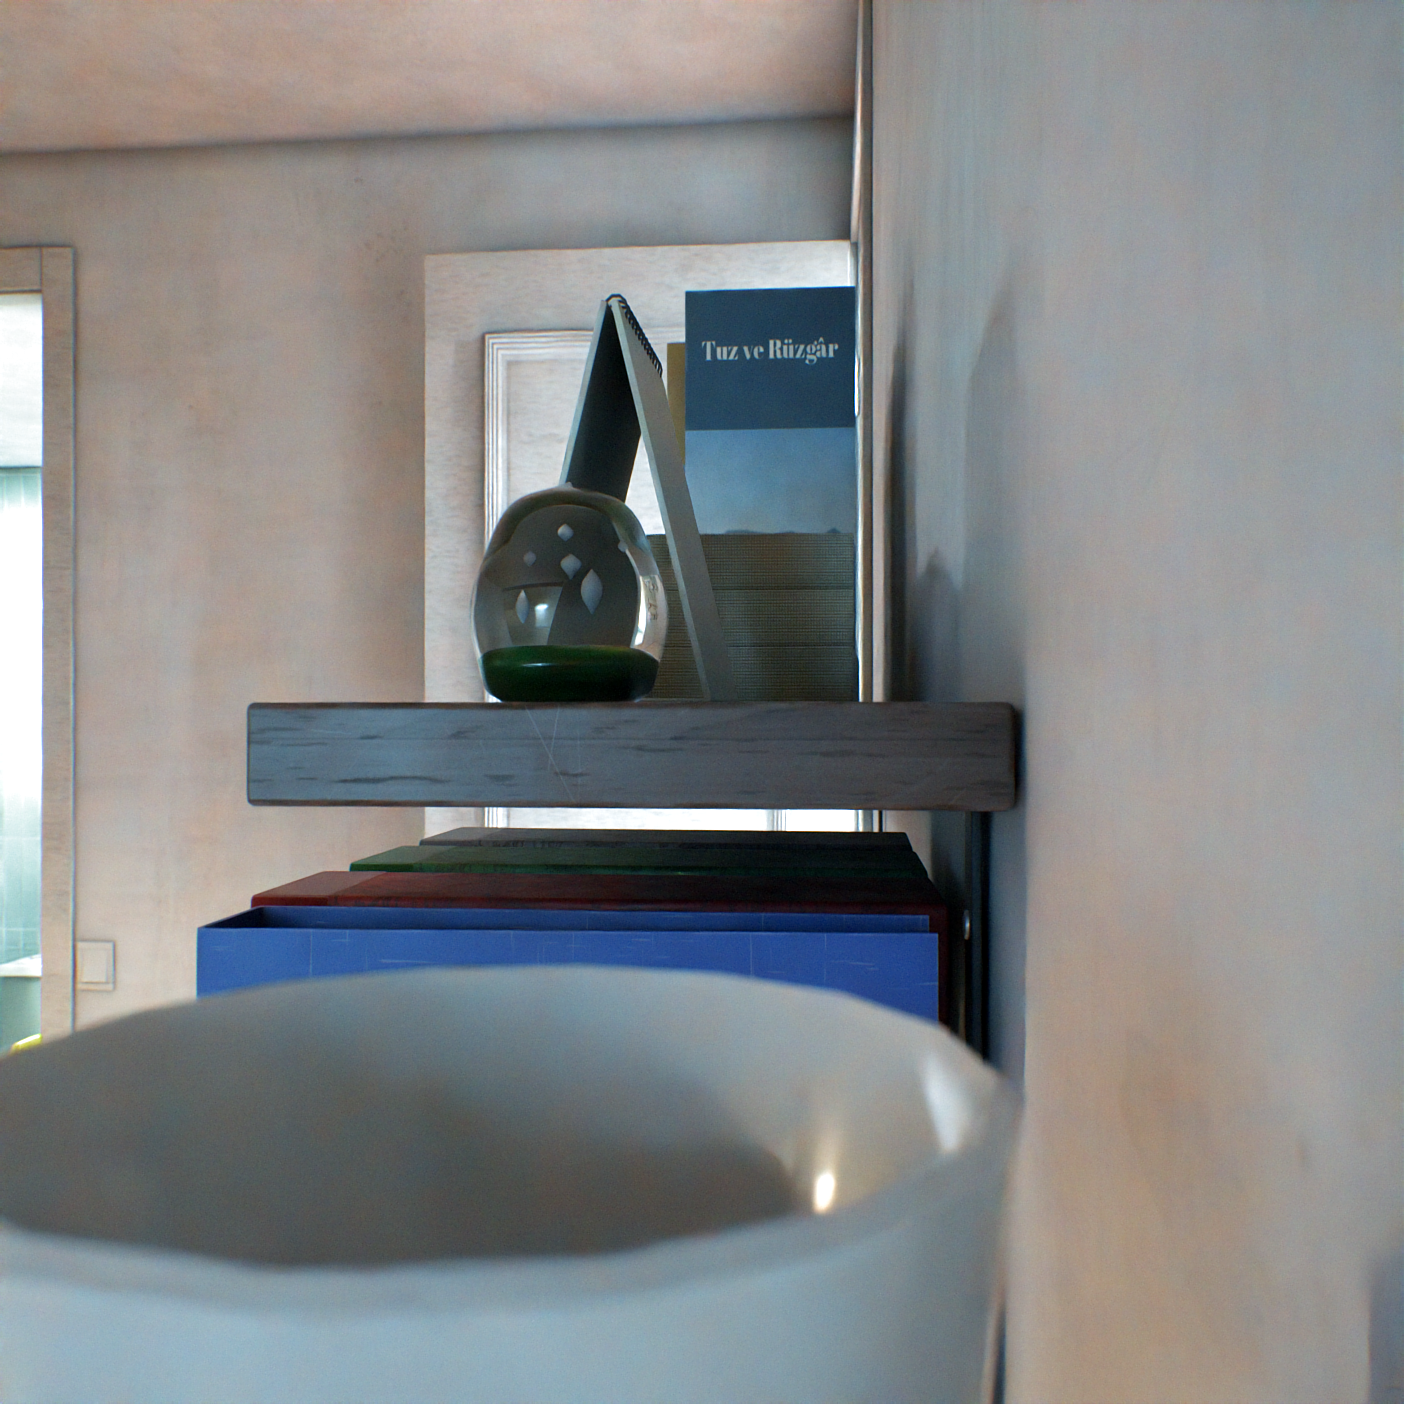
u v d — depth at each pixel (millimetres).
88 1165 118
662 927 463
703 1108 142
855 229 2611
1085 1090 284
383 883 519
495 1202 144
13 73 2566
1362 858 136
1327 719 145
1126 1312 245
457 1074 146
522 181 2830
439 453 2716
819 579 716
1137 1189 236
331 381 2871
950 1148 110
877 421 1559
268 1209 135
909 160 920
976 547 497
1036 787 352
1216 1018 188
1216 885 187
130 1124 123
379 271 2861
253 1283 68
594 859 600
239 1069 134
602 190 2813
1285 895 159
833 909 470
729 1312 72
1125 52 245
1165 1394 216
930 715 372
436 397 2717
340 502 2868
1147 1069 229
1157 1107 222
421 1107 144
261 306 2887
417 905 482
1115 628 254
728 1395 73
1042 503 342
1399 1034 127
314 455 2874
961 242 553
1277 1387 162
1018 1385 387
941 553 655
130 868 2913
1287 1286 158
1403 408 126
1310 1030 151
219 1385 68
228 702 2892
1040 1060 346
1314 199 149
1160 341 219
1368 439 134
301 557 2876
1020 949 382
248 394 2889
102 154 2924
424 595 2849
